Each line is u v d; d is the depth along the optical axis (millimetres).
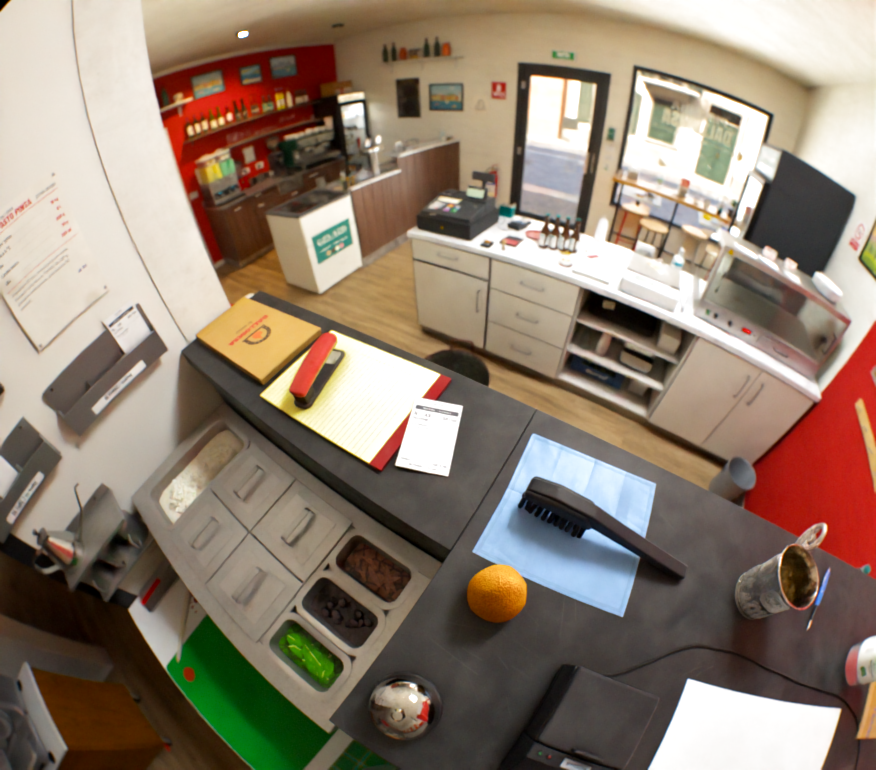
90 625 1205
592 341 2232
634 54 2052
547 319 2061
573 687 264
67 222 333
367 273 3558
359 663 491
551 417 566
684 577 370
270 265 3866
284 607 544
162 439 744
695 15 1019
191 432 828
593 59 2326
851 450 857
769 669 260
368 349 667
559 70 2604
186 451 764
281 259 3194
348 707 300
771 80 1349
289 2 1357
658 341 1812
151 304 595
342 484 516
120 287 508
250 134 3347
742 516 426
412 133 4127
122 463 642
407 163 3357
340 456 524
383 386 605
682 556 402
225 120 2928
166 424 743
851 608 264
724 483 1719
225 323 738
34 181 225
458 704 306
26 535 379
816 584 248
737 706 242
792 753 146
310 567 598
